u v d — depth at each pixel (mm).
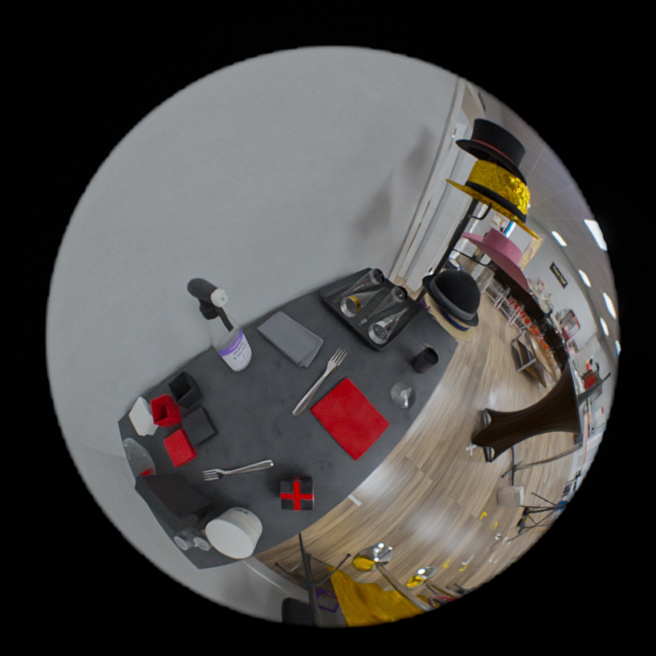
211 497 191
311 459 284
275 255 410
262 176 229
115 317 158
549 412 443
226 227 264
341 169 316
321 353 418
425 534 605
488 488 770
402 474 923
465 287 419
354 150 279
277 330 419
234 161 168
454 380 1410
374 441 313
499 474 837
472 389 1377
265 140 165
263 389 347
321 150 244
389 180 434
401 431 336
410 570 366
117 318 163
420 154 379
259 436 292
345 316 490
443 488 843
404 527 668
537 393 1463
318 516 216
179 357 371
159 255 190
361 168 341
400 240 827
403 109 174
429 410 1220
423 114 193
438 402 1267
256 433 294
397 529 662
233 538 111
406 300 569
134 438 185
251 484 233
